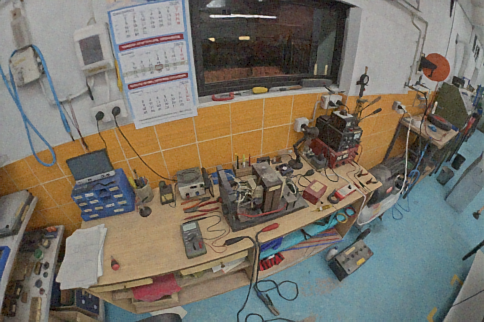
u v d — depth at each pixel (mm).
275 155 1335
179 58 754
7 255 435
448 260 1099
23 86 512
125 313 1066
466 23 1230
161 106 856
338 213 1246
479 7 926
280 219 875
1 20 295
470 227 1280
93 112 708
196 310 1145
